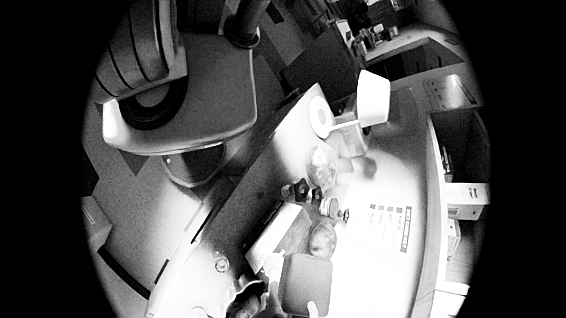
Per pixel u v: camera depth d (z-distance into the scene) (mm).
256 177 433
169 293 233
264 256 297
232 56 211
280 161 494
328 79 1143
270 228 367
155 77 78
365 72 371
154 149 142
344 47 845
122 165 581
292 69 1306
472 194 143
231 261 368
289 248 328
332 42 880
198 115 180
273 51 1526
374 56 2345
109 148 487
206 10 139
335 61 981
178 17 123
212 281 323
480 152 144
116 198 531
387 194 612
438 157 244
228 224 370
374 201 652
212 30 183
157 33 51
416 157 570
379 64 2463
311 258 54
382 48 2375
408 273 327
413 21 2190
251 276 348
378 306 336
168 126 150
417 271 302
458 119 236
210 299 310
